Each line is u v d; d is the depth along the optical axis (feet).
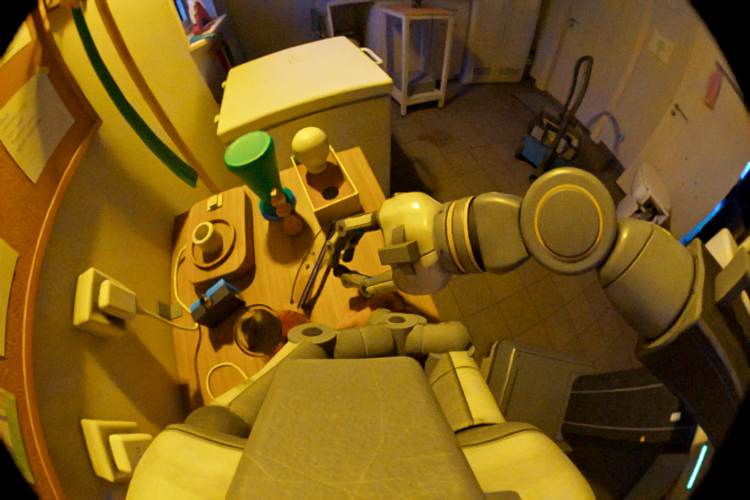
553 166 4.462
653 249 0.247
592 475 1.995
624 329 3.198
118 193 0.918
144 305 0.971
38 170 0.327
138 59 1.007
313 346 0.253
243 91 2.272
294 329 0.290
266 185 1.158
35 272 0.310
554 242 0.388
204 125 2.320
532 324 3.589
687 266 0.189
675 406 0.559
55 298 0.413
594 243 0.336
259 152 1.000
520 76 6.653
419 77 5.550
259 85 2.286
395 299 1.104
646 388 1.040
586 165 5.095
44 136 0.327
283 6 4.591
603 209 0.313
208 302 0.989
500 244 0.489
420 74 5.633
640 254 0.265
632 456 1.794
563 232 0.371
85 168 0.654
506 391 2.486
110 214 0.840
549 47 5.330
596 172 4.982
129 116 0.892
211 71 2.719
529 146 4.627
